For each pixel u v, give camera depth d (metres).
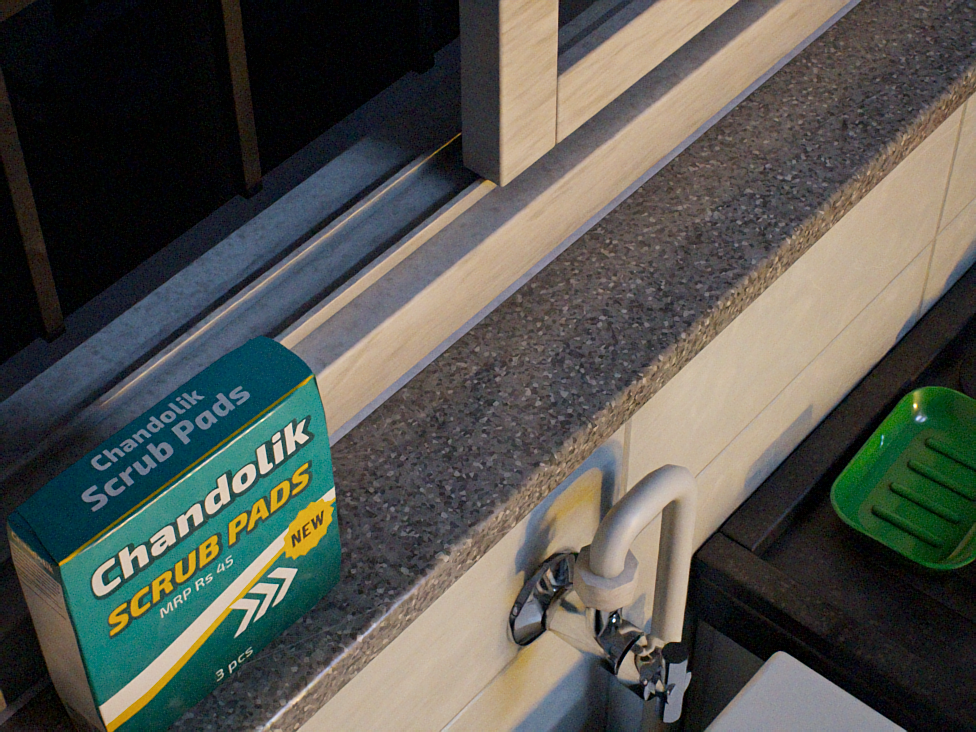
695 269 0.857
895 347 1.124
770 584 1.004
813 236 0.890
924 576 1.028
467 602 0.817
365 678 0.773
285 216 0.825
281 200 0.832
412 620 0.748
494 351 0.823
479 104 0.797
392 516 0.761
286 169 0.907
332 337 0.775
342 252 0.809
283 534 0.684
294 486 0.673
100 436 0.739
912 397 1.090
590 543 0.896
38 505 0.611
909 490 1.058
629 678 0.845
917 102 0.937
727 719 0.927
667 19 0.865
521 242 0.838
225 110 0.800
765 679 0.942
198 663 0.685
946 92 0.944
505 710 0.916
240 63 0.781
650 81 0.887
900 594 1.021
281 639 0.720
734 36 0.910
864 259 1.007
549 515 0.841
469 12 0.766
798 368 1.009
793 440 1.063
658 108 0.879
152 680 0.667
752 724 0.925
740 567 1.012
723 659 1.083
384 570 0.743
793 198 0.889
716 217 0.881
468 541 0.754
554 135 0.835
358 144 0.858
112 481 0.618
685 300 0.843
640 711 1.086
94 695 0.646
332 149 0.916
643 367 0.816
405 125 0.867
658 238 0.871
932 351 1.120
